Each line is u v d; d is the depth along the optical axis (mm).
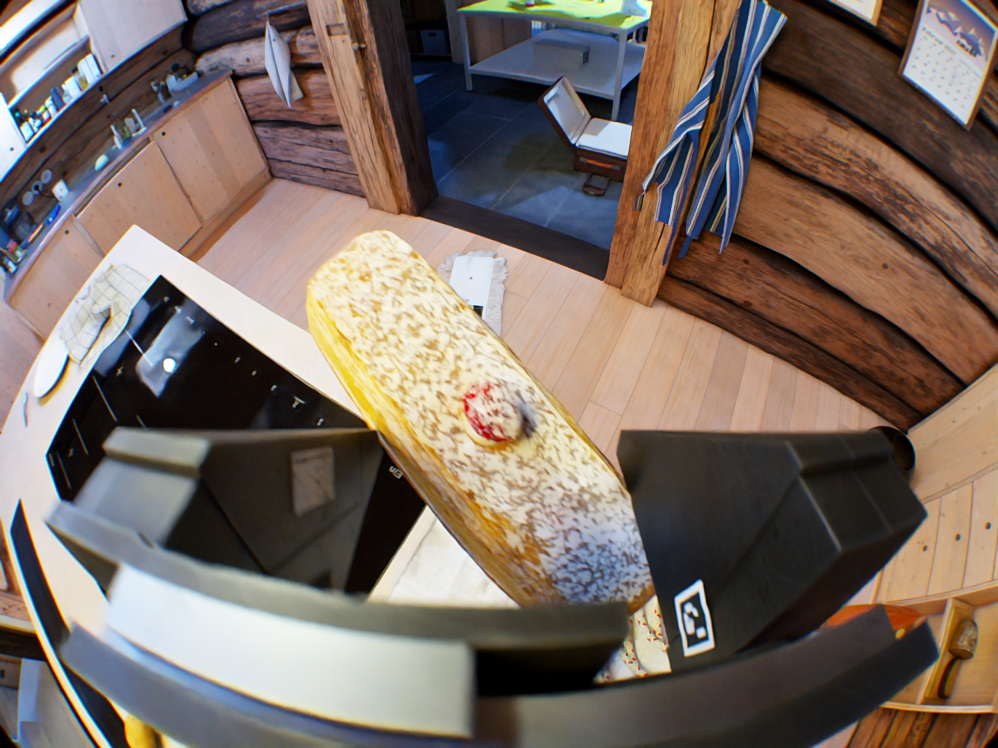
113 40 898
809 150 810
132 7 850
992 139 306
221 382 531
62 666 256
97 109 1208
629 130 2097
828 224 943
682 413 1436
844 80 575
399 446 129
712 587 66
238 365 542
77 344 607
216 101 1652
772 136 854
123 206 1390
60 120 985
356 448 116
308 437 84
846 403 1390
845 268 1009
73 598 337
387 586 395
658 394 1479
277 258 1966
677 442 90
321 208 2144
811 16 496
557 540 114
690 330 1608
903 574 854
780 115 787
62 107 860
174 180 1640
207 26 1324
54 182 1167
